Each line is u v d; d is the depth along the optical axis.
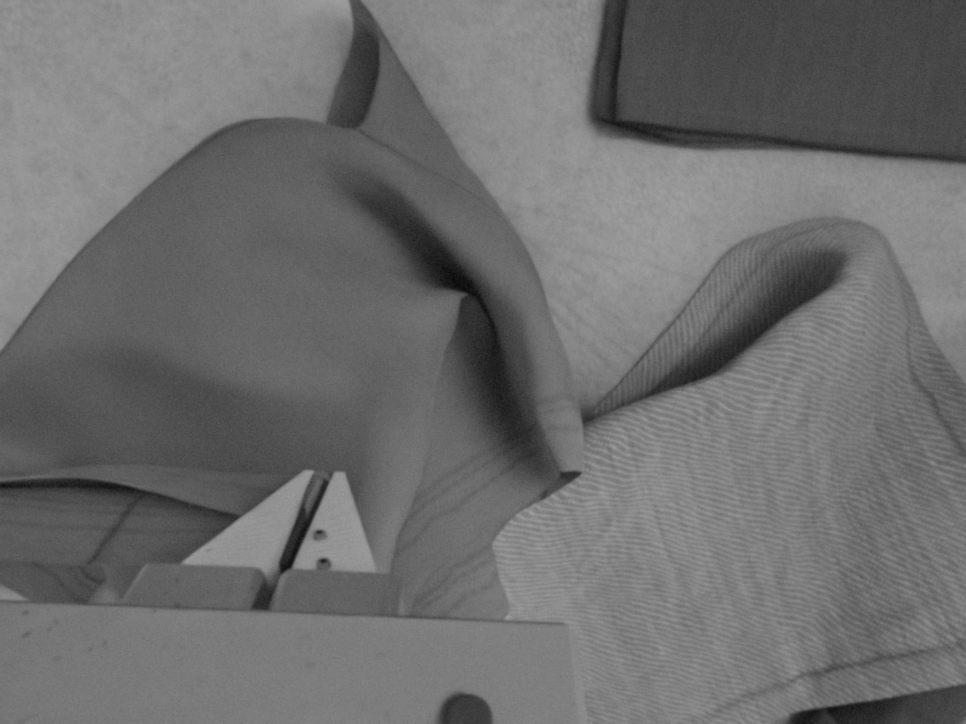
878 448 0.217
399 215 0.170
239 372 0.161
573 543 0.186
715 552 0.208
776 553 0.212
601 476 0.173
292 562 0.126
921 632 0.203
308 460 0.171
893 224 0.211
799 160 0.207
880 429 0.217
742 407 0.175
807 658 0.223
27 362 0.183
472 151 0.201
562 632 0.092
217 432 0.177
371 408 0.159
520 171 0.202
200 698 0.081
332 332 0.154
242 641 0.088
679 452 0.179
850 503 0.220
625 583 0.206
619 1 0.193
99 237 0.169
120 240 0.166
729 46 0.193
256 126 0.165
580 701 0.084
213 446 0.182
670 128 0.197
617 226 0.206
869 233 0.190
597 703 0.223
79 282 0.172
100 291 0.172
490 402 0.185
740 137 0.199
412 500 0.164
